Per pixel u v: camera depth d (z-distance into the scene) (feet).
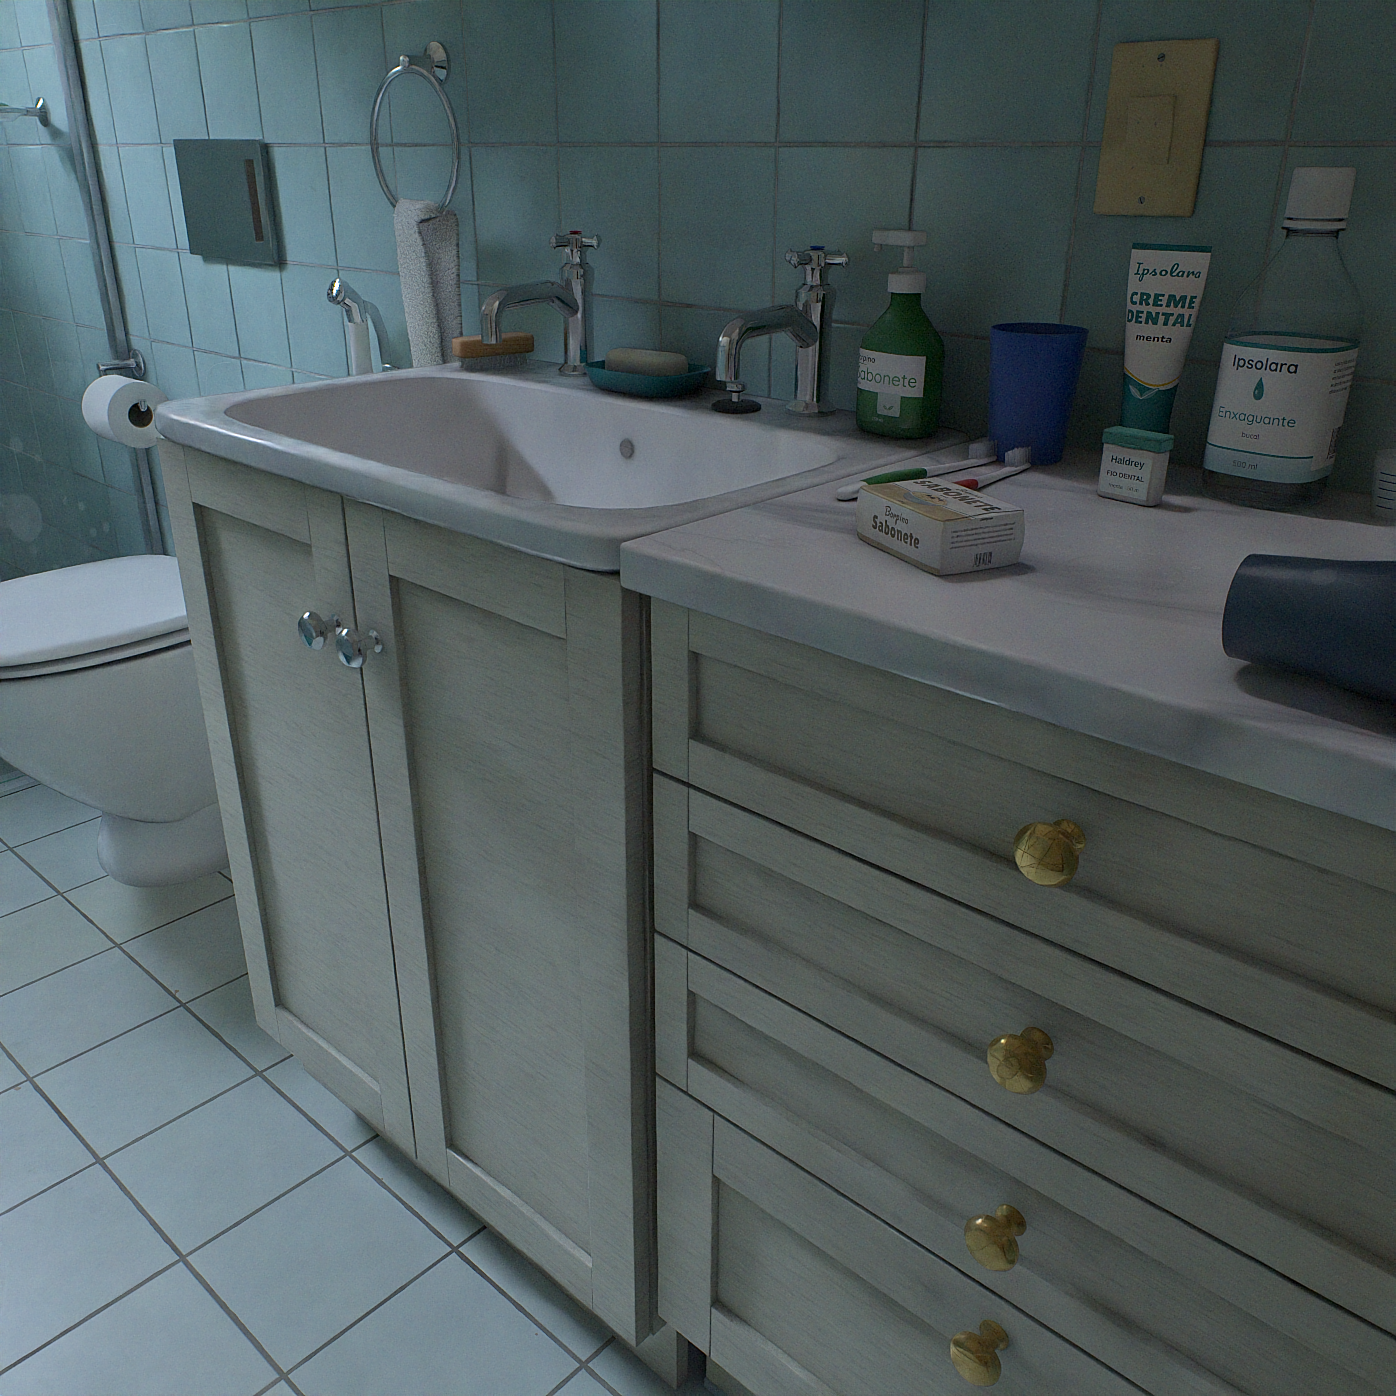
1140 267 2.916
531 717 3.002
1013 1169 2.362
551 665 2.885
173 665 5.759
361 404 4.294
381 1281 4.129
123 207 6.678
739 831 2.610
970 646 2.000
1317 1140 1.938
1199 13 2.855
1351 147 2.730
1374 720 1.729
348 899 3.998
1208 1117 2.062
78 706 5.551
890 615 2.114
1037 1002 2.236
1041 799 2.101
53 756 5.669
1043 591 2.236
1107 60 3.023
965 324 3.491
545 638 2.870
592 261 4.410
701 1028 2.950
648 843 2.906
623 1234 3.384
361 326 5.220
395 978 3.880
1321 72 2.725
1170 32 2.909
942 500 2.398
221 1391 3.758
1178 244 3.037
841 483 2.966
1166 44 2.898
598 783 2.853
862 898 2.422
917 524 2.333
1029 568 2.360
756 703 2.499
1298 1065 1.895
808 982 2.603
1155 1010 2.040
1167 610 2.145
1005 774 2.136
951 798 2.232
